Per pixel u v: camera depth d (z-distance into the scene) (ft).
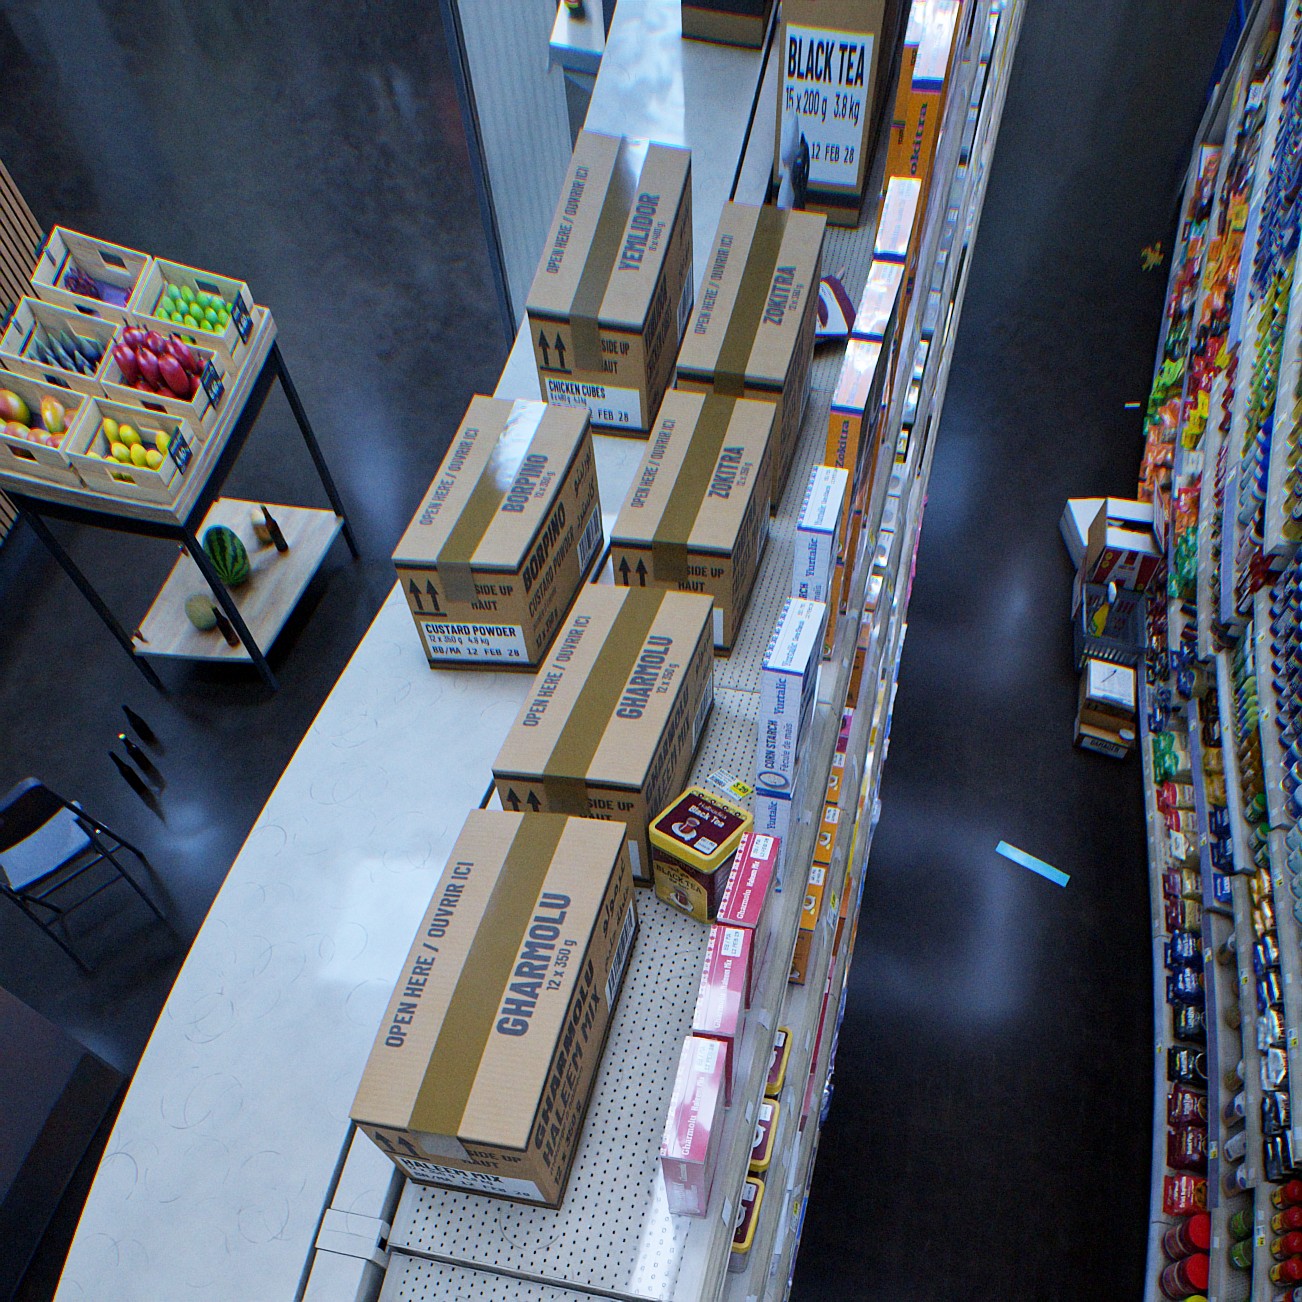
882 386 2.872
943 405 13.026
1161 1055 9.142
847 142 4.266
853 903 6.306
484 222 7.374
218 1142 2.914
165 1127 2.933
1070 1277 9.028
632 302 3.544
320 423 13.008
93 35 15.144
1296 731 7.261
